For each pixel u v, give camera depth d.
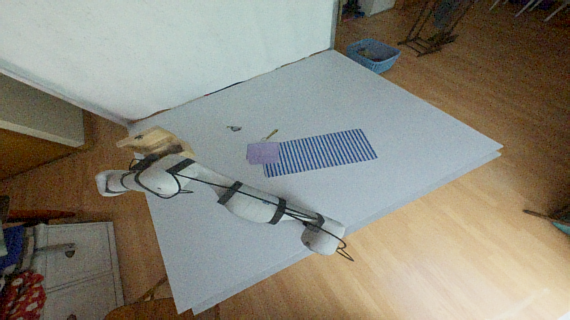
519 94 1.828
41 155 1.940
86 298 1.148
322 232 0.434
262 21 0.970
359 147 0.887
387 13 2.895
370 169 0.826
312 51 1.305
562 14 2.394
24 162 1.927
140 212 1.637
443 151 0.830
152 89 1.029
